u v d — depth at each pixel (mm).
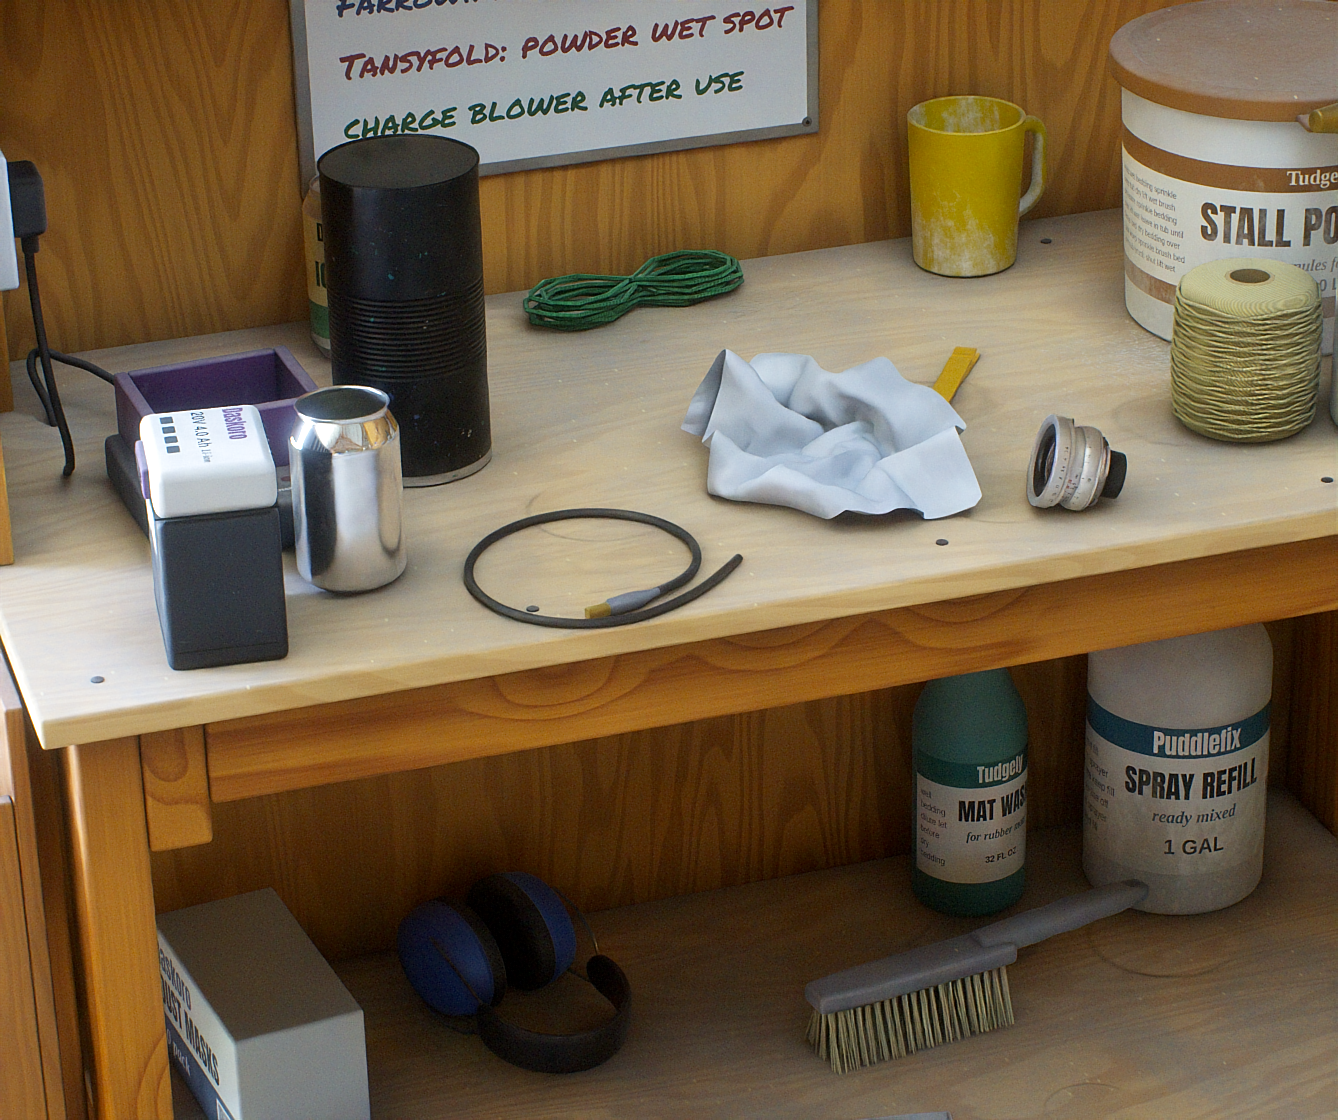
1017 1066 2742
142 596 2278
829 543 2324
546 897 2824
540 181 2686
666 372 2572
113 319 2628
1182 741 2853
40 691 2170
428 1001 2806
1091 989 2833
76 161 2573
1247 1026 2783
